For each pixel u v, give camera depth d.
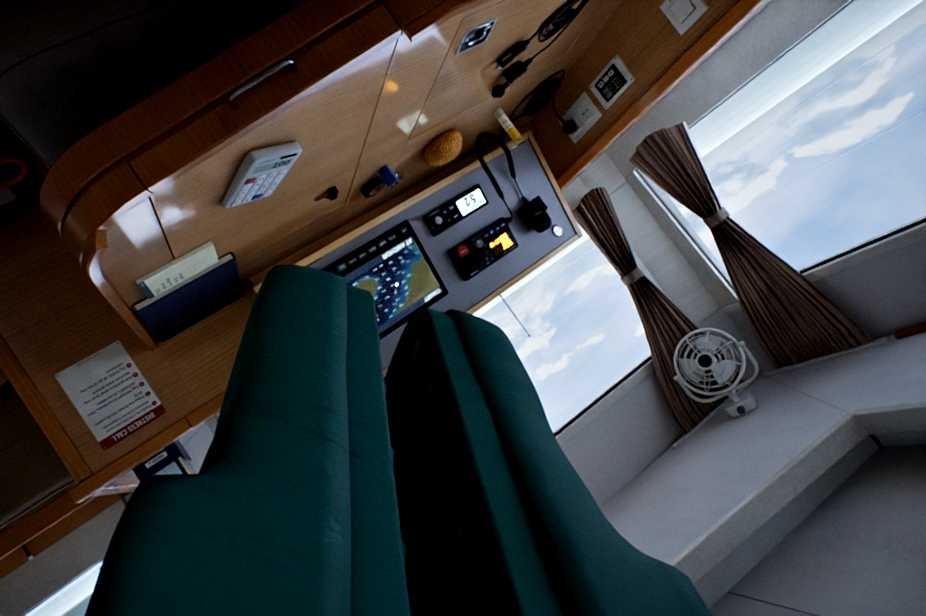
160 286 1.111
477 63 1.151
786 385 1.667
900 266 1.459
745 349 1.655
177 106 0.817
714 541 1.248
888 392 1.314
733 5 1.180
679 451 1.725
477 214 1.631
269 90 0.828
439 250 1.573
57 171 0.817
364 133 1.104
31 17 0.896
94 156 0.804
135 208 0.828
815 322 1.624
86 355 1.361
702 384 1.813
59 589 1.967
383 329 1.477
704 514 1.340
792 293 1.627
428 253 1.558
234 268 1.259
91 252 0.828
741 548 1.303
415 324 0.066
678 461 1.669
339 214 1.450
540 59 1.373
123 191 0.800
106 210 0.803
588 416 1.771
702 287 1.868
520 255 1.687
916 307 1.477
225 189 0.949
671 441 1.805
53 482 1.864
